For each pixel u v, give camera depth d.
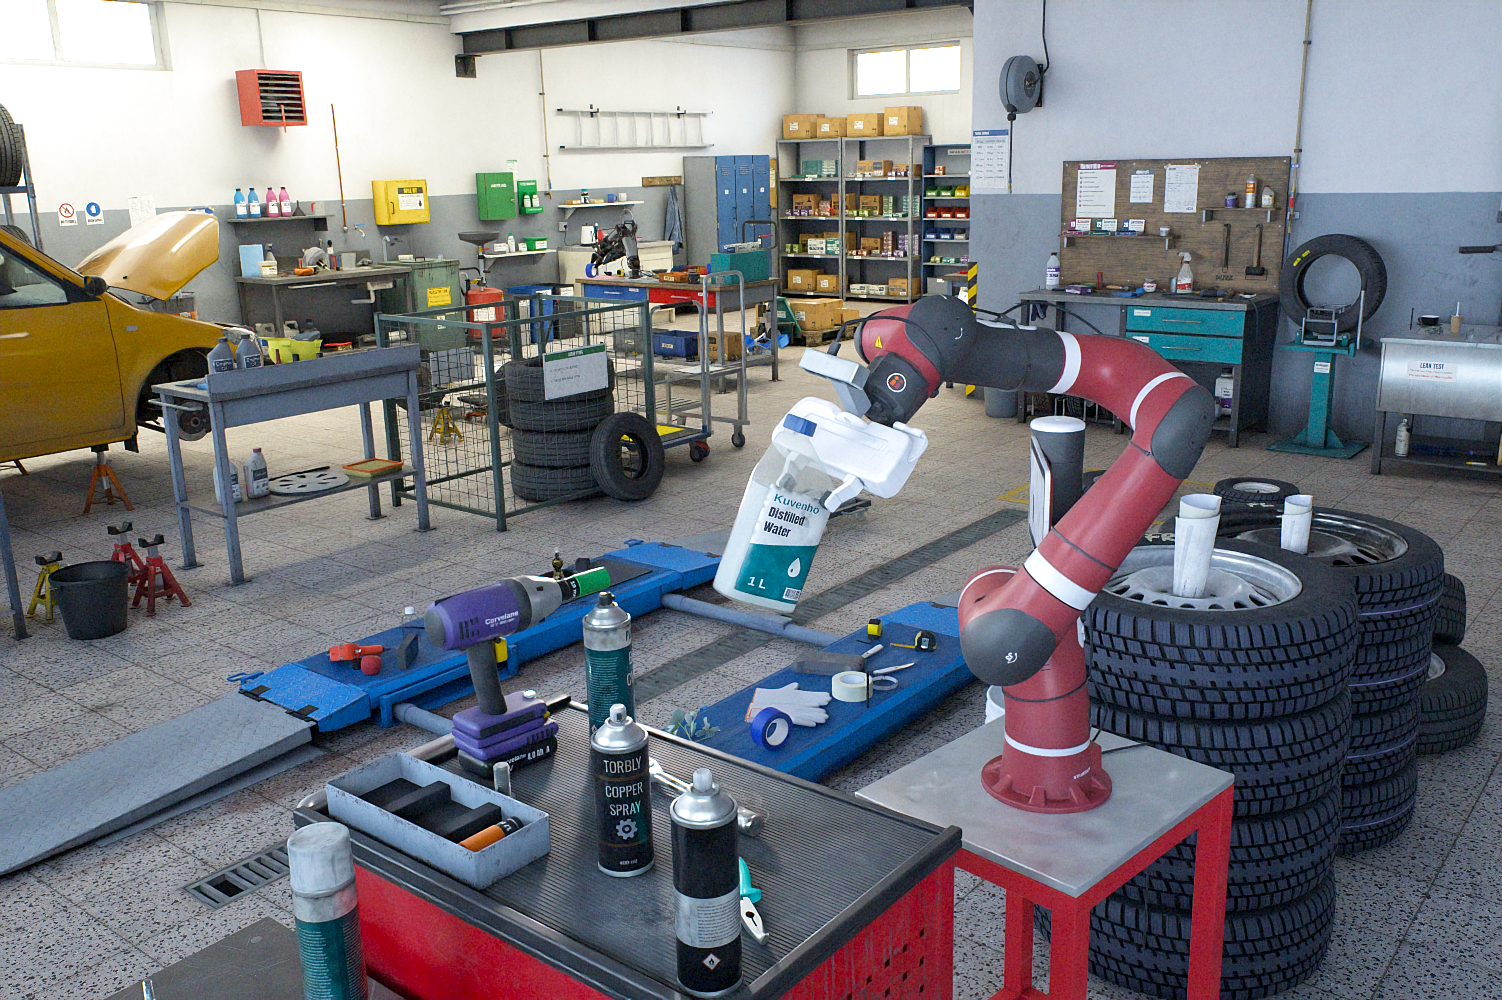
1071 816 2.029
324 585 5.768
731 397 10.031
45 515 7.056
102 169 10.131
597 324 13.756
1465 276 7.527
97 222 10.154
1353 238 7.502
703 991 1.298
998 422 8.873
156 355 7.090
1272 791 2.686
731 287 10.058
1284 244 8.105
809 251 16.602
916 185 15.898
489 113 12.944
